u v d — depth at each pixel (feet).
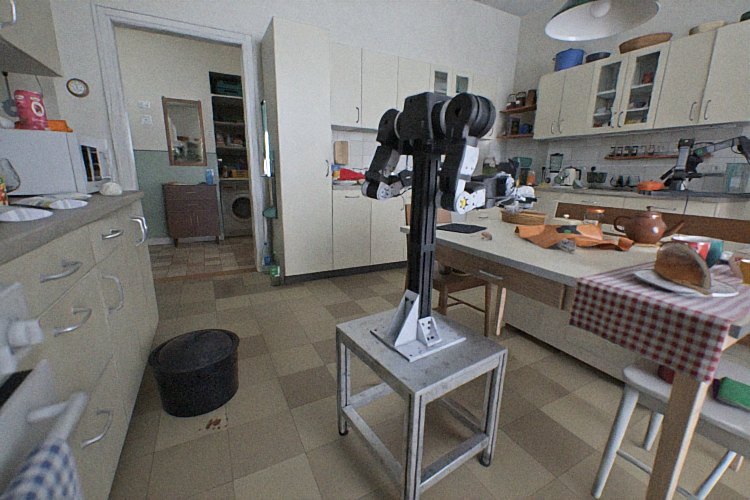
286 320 7.330
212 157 14.676
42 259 2.270
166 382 4.229
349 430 4.244
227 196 15.710
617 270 3.022
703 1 8.767
